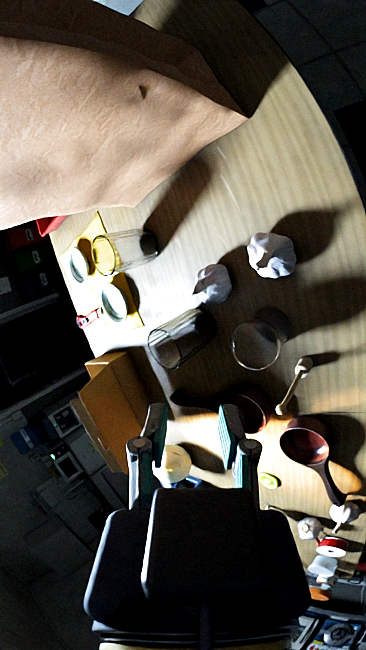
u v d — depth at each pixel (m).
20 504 2.188
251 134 0.259
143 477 0.110
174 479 0.561
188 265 0.404
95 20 0.113
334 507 0.339
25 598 1.359
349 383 0.291
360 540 0.336
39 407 2.680
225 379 0.442
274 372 0.369
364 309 0.252
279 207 0.278
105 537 0.065
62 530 2.209
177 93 0.175
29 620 0.967
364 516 0.319
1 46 0.059
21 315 2.781
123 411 0.547
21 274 2.556
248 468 0.116
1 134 0.126
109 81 0.128
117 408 0.528
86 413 0.436
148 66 0.134
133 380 0.612
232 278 0.361
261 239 0.275
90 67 0.109
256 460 0.127
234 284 0.362
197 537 0.050
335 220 0.241
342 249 0.247
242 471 0.113
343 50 0.519
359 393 0.284
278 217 0.284
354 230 0.230
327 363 0.306
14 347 4.202
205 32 0.212
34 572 1.918
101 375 0.519
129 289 0.526
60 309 3.210
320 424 0.326
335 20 0.433
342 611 0.825
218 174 0.311
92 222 0.531
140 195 0.391
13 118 0.118
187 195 0.355
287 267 0.269
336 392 0.308
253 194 0.293
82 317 0.717
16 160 0.166
